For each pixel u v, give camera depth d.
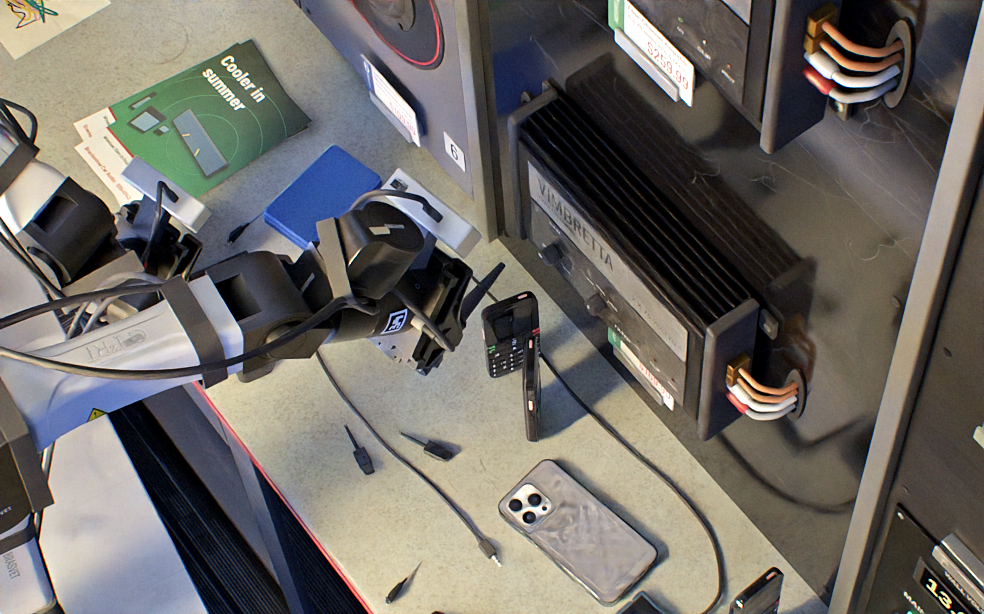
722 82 1.296
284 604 2.857
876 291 1.408
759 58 1.236
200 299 1.529
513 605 1.880
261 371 2.005
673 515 1.918
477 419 1.979
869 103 1.267
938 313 1.346
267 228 2.103
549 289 2.031
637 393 1.981
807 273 1.488
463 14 1.757
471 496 1.938
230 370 1.546
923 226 1.298
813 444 1.667
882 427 1.499
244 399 2.003
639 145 1.621
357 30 2.085
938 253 1.275
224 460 2.864
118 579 1.880
